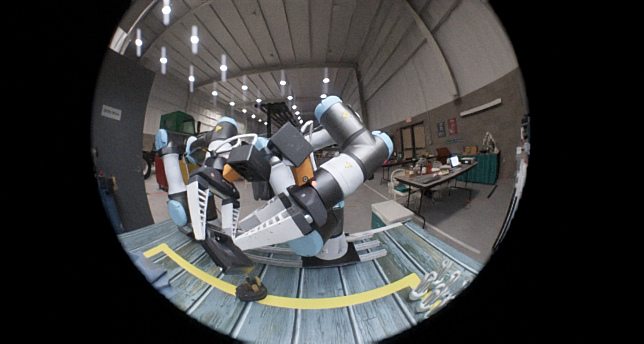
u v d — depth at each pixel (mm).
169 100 9737
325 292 172
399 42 5097
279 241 113
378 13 6165
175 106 10817
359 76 12334
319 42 9896
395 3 4145
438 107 3523
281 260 298
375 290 142
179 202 242
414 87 5007
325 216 136
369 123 11199
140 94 592
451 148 2913
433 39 2622
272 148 170
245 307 84
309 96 22142
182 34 5426
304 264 279
